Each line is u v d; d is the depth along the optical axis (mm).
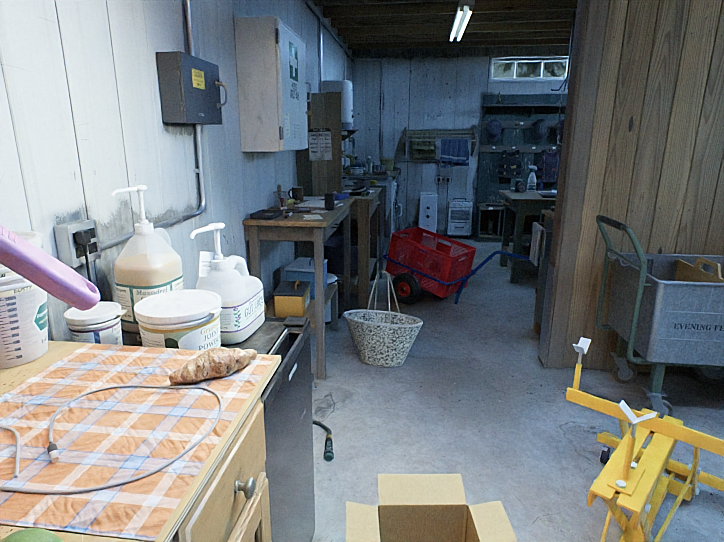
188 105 1654
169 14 1679
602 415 2296
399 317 2858
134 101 1489
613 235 2539
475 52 6004
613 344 2693
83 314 1095
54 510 546
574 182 2495
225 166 2224
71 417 730
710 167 2390
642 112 2368
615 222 2152
